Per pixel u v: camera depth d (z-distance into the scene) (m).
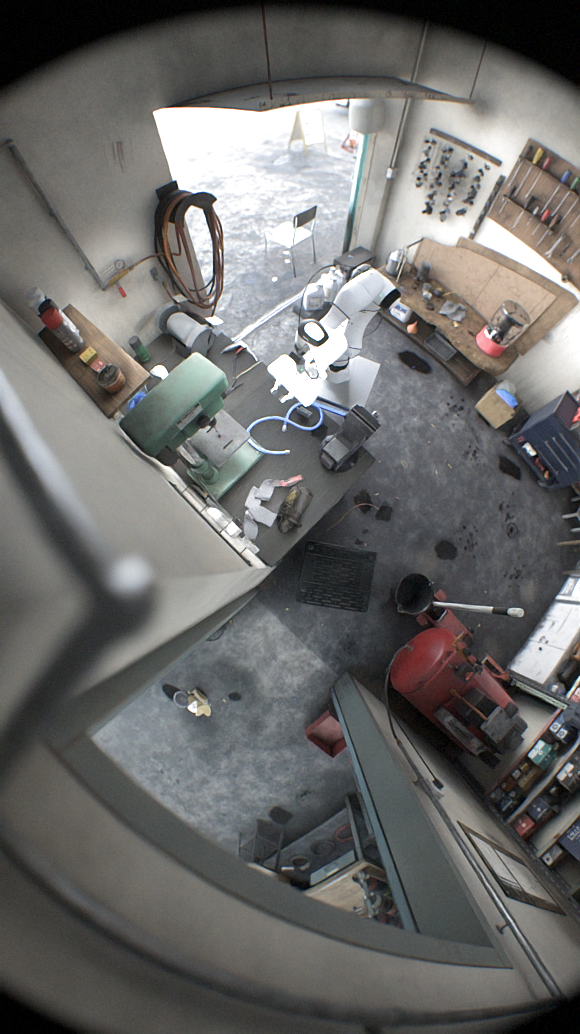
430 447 2.410
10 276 0.631
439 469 2.394
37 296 0.664
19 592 0.097
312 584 2.108
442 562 2.333
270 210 2.702
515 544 2.341
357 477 1.442
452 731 1.359
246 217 2.690
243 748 2.216
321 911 0.218
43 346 0.771
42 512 0.096
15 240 0.531
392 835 0.712
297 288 2.557
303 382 0.940
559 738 1.359
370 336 2.502
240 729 2.231
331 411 2.302
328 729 2.129
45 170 0.384
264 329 2.509
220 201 2.741
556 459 1.937
